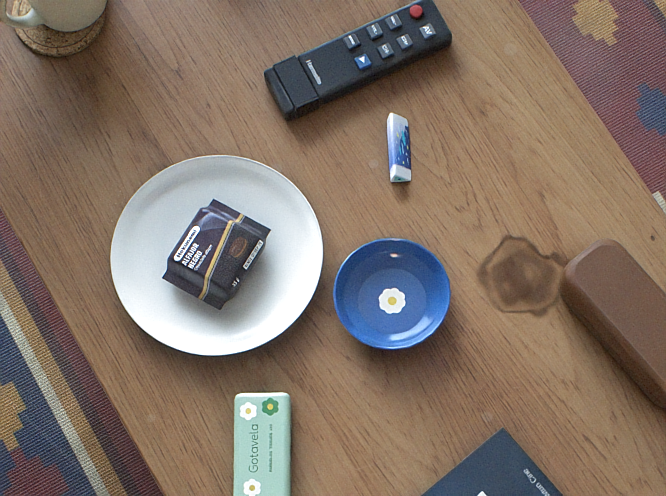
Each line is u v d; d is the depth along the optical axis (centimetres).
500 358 110.0
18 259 156.4
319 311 110.8
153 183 111.3
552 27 164.1
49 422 151.8
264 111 115.0
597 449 108.2
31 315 154.8
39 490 149.9
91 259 111.7
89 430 151.6
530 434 108.5
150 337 110.1
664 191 159.1
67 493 149.9
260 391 109.1
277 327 108.6
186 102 115.2
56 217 112.6
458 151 114.3
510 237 112.4
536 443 108.3
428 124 114.9
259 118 114.9
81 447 151.1
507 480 106.1
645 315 106.1
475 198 113.3
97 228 112.4
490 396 109.2
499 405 109.0
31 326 154.5
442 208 113.0
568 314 110.9
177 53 116.3
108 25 116.9
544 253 112.2
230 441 108.1
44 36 115.9
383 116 115.0
